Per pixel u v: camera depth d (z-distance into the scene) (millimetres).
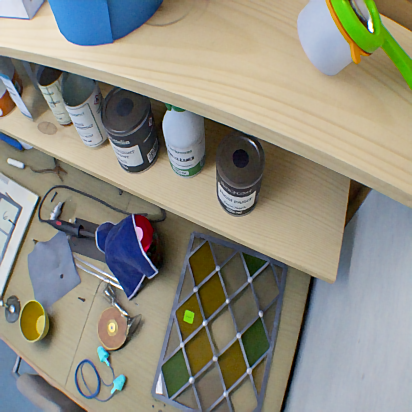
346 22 251
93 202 1027
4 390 1639
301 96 317
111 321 877
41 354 869
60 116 677
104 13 319
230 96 319
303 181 643
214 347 869
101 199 1029
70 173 1067
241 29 351
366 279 509
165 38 351
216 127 692
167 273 942
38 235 996
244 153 554
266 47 341
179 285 923
